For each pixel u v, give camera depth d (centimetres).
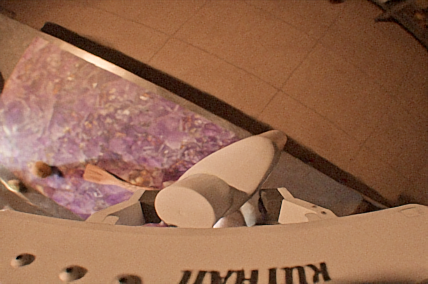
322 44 131.5
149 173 55.8
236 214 55.6
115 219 7.2
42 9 113.2
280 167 57.4
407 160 152.0
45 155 53.4
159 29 124.9
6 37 45.1
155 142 54.4
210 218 8.1
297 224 6.2
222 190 9.5
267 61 132.7
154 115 53.1
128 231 5.6
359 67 135.5
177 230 6.0
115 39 124.4
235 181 10.3
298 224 6.2
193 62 130.8
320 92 138.0
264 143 10.4
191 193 8.2
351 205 61.2
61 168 54.3
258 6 124.4
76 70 49.5
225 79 133.9
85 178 52.4
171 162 55.5
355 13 126.7
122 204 8.7
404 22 109.1
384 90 139.6
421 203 162.9
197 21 125.2
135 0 118.9
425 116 145.5
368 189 154.3
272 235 5.6
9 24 44.2
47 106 50.8
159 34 125.7
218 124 54.6
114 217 7.4
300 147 144.4
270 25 127.7
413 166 153.6
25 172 53.9
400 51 133.8
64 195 55.9
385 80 138.1
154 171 55.7
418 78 138.8
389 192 156.6
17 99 49.5
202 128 54.3
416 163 153.3
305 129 142.2
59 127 52.2
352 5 125.2
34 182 54.7
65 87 50.2
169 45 127.7
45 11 113.9
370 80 137.7
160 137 54.2
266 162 10.1
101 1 116.8
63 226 5.4
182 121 53.7
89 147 53.7
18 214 5.6
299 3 124.5
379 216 6.1
